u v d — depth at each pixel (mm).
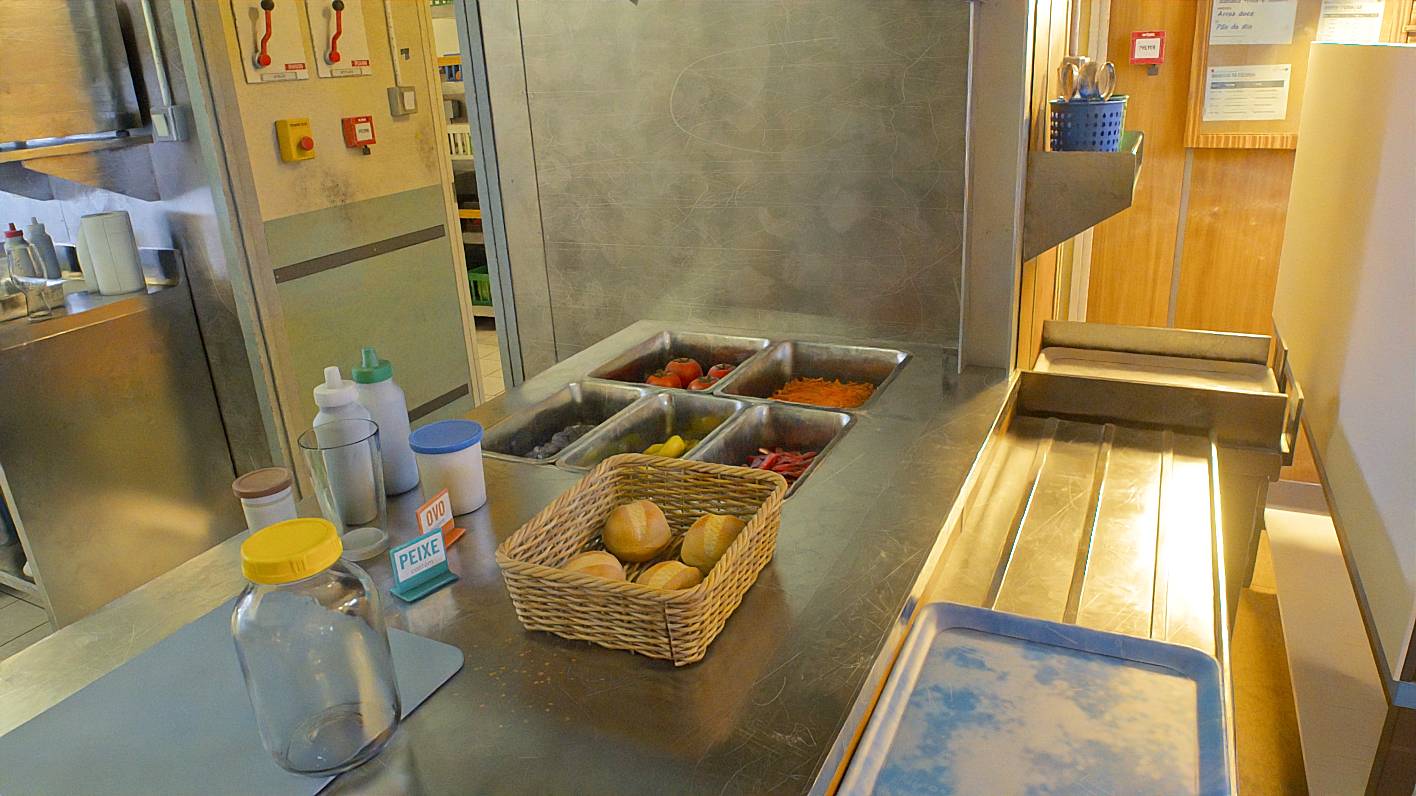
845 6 1573
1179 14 2538
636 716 779
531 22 1854
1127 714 854
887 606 911
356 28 2879
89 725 788
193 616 958
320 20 2753
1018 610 1037
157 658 880
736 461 1379
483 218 2064
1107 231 2815
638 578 894
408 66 3109
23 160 2229
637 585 809
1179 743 814
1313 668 1780
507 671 846
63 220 2823
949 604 1019
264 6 2516
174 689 833
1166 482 1302
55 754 753
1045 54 1484
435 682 828
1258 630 2277
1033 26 1363
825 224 1723
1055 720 853
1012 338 1491
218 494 2796
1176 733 826
